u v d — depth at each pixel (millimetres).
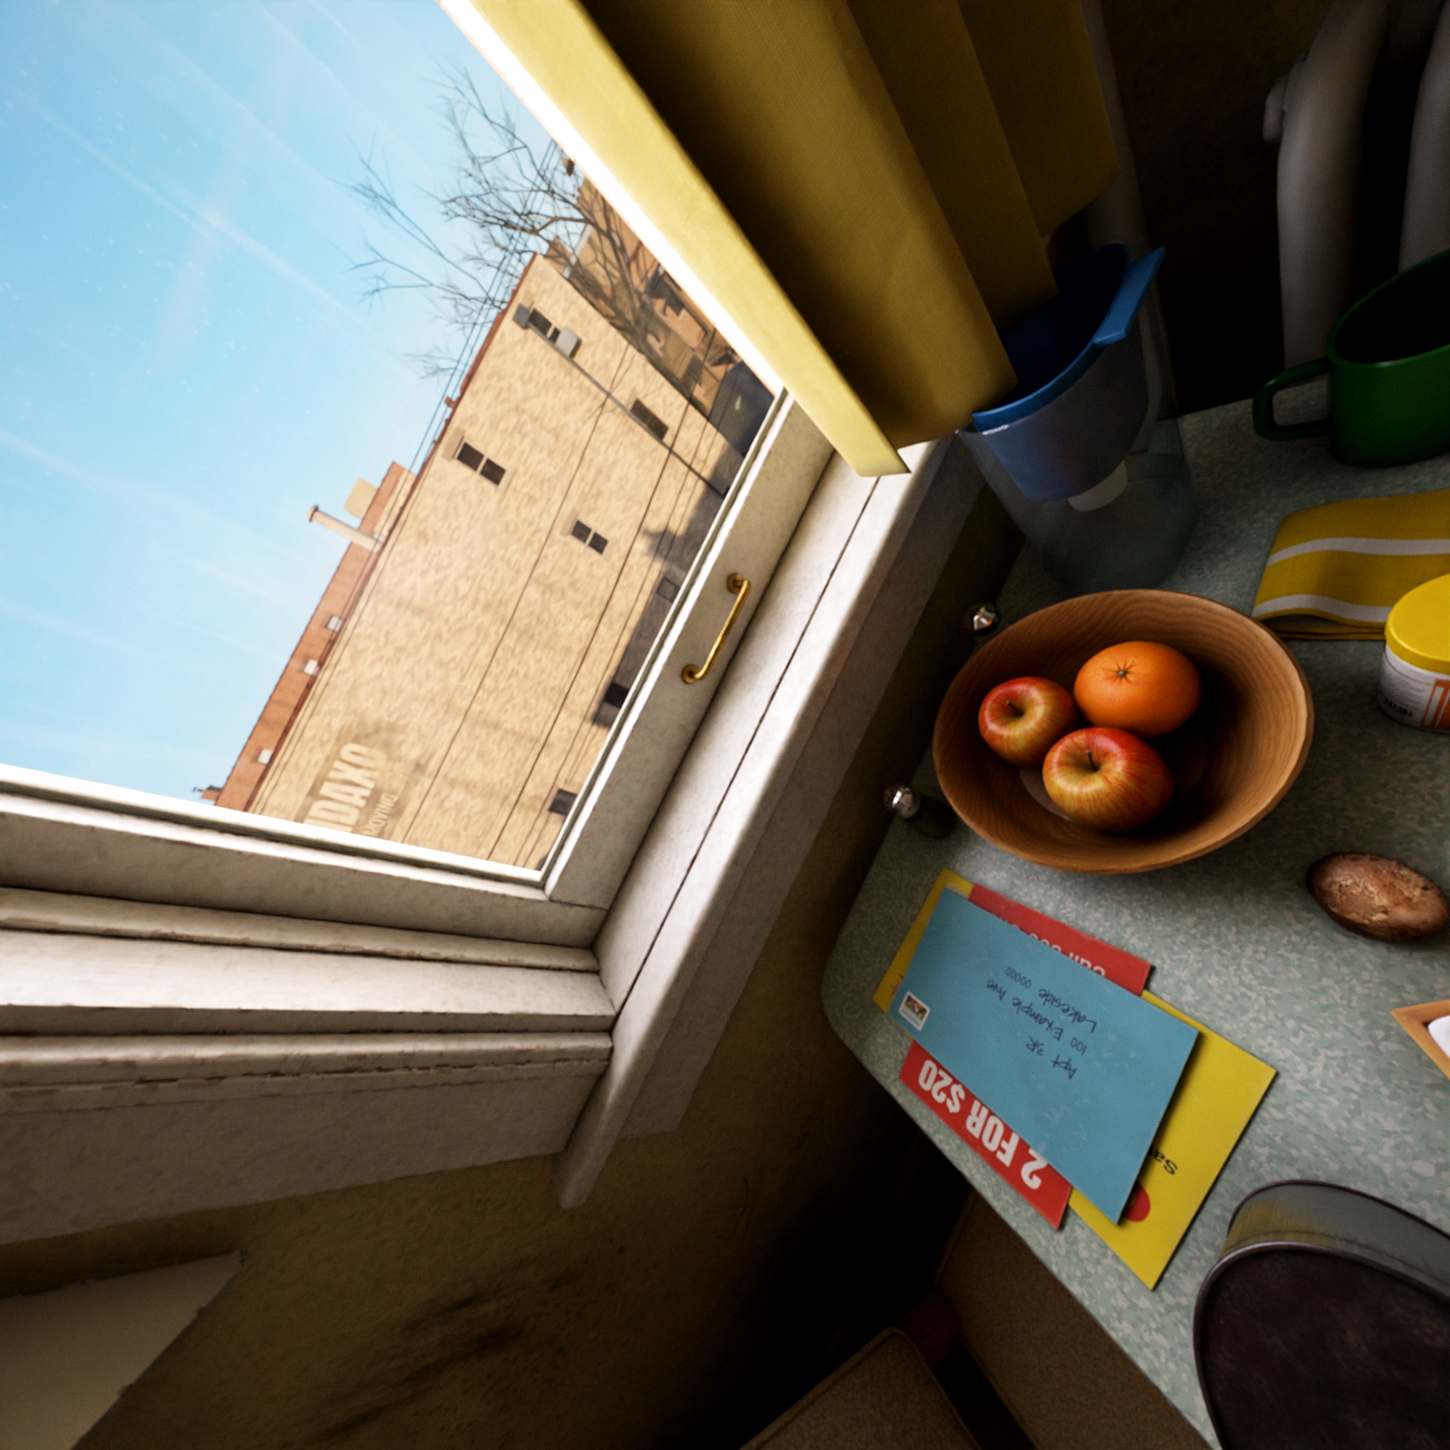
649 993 408
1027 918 389
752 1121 582
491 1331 439
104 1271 275
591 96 231
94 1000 249
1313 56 321
